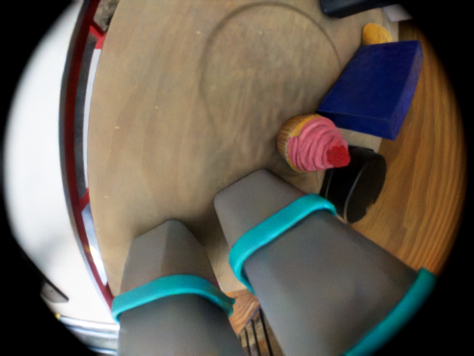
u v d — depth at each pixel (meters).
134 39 0.106
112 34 0.097
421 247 0.174
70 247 0.186
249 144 0.178
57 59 0.111
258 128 0.175
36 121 0.122
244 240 0.101
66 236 0.179
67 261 0.189
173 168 0.158
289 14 0.140
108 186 0.140
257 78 0.156
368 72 0.146
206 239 0.201
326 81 0.185
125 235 0.162
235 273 0.099
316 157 0.144
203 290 0.096
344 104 0.154
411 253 0.189
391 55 0.127
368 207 0.237
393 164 0.253
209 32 0.125
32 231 0.151
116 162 0.136
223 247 0.216
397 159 0.246
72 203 0.189
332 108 0.166
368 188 0.211
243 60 0.145
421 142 0.201
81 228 0.214
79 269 0.202
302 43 0.157
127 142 0.135
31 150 0.128
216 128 0.160
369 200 0.227
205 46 0.129
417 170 0.207
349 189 0.196
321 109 0.179
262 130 0.177
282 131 0.173
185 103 0.142
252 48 0.143
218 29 0.127
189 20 0.116
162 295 0.084
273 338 0.431
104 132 0.124
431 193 0.178
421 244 0.176
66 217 0.173
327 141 0.136
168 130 0.145
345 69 0.180
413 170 0.214
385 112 0.112
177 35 0.118
